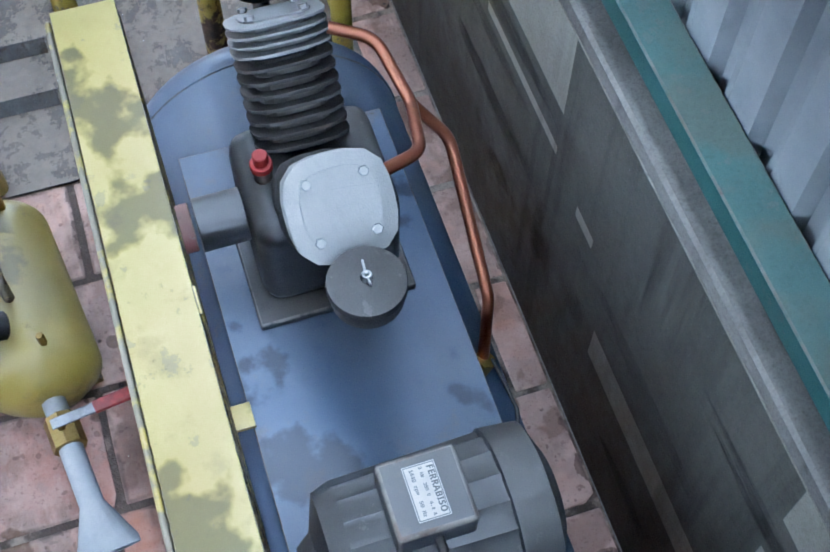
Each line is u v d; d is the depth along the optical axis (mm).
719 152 1550
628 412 2116
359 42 3030
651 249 1797
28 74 2975
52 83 2962
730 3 1525
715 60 1618
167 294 1420
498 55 2297
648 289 1855
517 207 2459
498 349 2618
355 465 1693
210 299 1930
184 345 1387
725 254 1620
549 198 2228
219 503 1296
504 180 2501
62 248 2740
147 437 1388
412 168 2104
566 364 2421
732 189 1523
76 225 2772
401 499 1403
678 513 2003
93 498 2267
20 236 2454
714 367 1686
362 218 1503
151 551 2401
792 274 1463
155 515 2437
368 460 1697
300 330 1796
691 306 1707
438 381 1755
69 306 2416
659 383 1922
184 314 1407
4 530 2422
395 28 3051
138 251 1448
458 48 2573
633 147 1758
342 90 2086
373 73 2198
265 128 1692
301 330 1796
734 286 1596
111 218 1471
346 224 1501
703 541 1922
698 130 1567
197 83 2075
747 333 1562
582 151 1979
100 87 1568
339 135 1673
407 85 1640
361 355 1776
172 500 1298
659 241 1758
